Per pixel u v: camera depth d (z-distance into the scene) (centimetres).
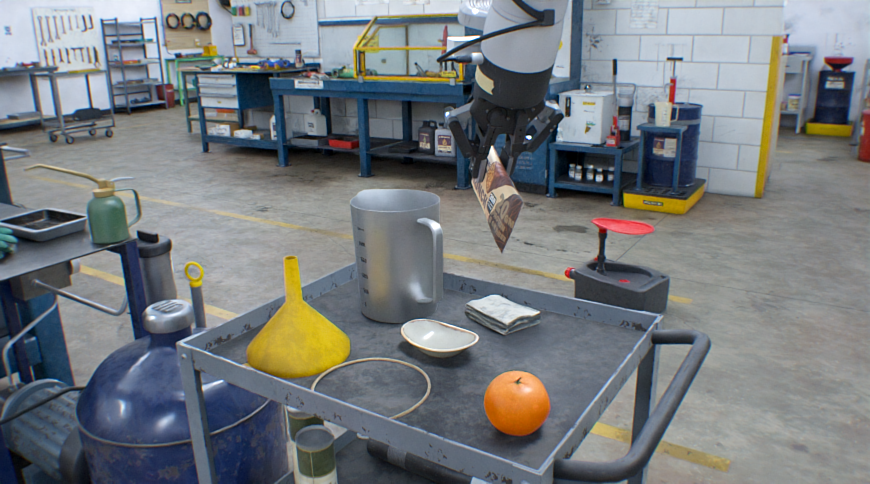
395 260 103.9
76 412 126.5
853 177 562.6
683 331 95.5
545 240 415.4
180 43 1226.6
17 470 189.1
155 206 518.0
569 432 72.9
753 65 479.9
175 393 120.6
